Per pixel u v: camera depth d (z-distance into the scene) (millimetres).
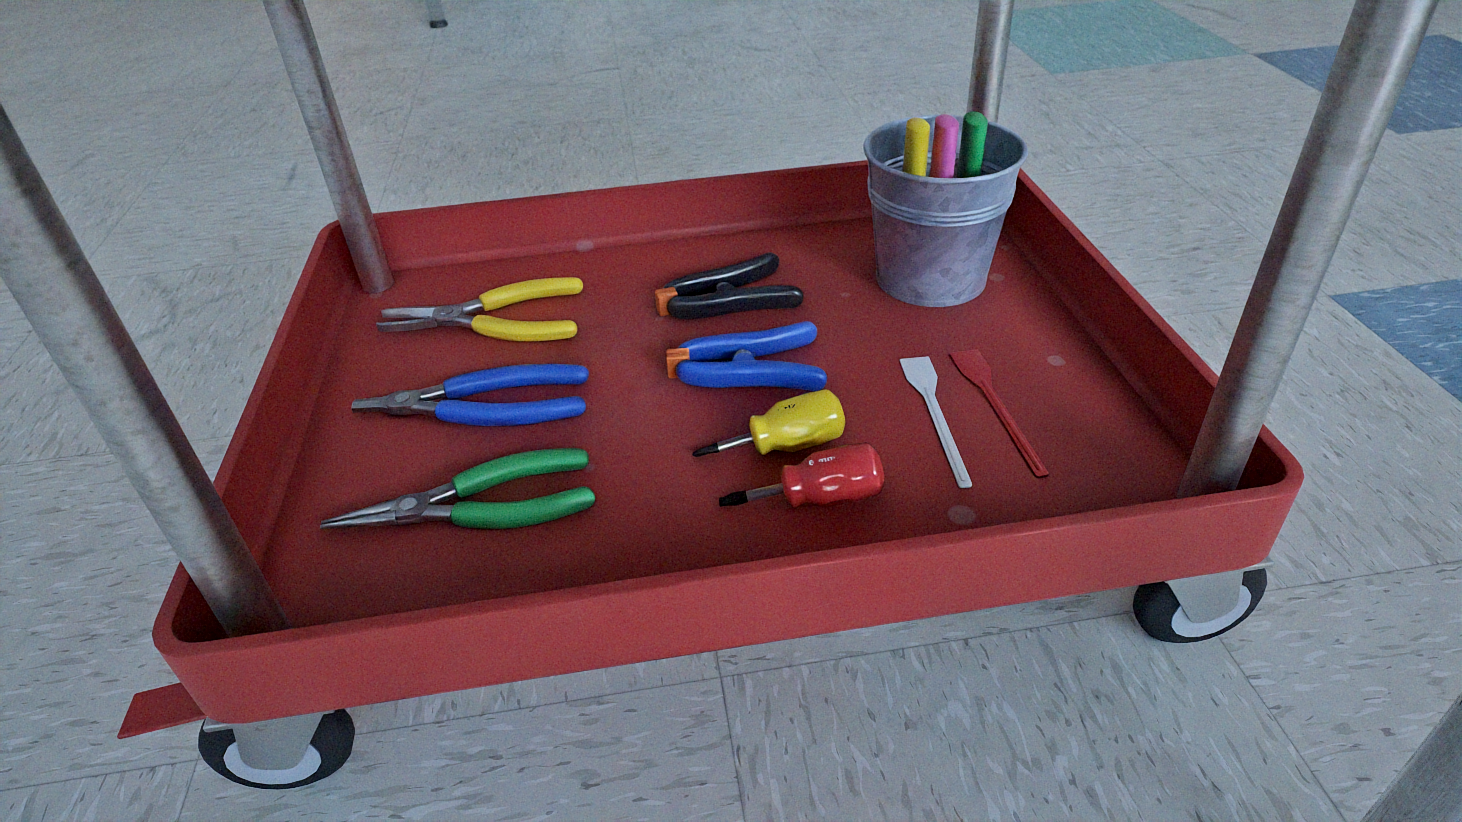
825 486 494
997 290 675
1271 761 498
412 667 422
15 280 304
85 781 521
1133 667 548
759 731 526
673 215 752
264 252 1003
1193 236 939
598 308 681
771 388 596
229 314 906
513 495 529
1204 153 1089
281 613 438
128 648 592
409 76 1431
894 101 1260
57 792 516
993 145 658
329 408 601
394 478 545
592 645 432
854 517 503
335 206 669
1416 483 655
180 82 1458
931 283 648
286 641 400
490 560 491
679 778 506
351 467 555
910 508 507
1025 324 640
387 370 631
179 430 367
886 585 437
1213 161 1072
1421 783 354
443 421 585
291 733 467
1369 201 980
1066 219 661
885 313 658
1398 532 620
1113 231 955
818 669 557
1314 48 1347
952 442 545
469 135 1235
